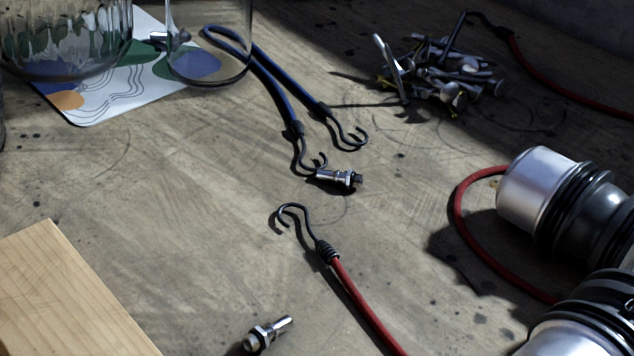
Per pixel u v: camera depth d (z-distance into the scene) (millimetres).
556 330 528
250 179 763
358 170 777
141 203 732
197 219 716
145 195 742
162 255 678
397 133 828
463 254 685
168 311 628
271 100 875
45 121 836
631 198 618
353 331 615
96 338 560
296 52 961
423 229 710
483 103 877
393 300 641
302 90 879
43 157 786
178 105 864
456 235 704
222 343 603
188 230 704
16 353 548
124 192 745
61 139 811
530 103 878
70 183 754
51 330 565
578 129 839
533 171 660
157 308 630
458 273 667
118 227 706
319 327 617
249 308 632
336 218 720
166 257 676
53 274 609
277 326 602
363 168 780
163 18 1026
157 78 904
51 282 602
